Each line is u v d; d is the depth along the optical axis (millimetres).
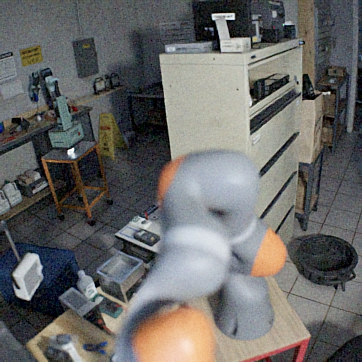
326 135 4012
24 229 3172
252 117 1587
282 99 1899
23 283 1055
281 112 1821
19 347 866
